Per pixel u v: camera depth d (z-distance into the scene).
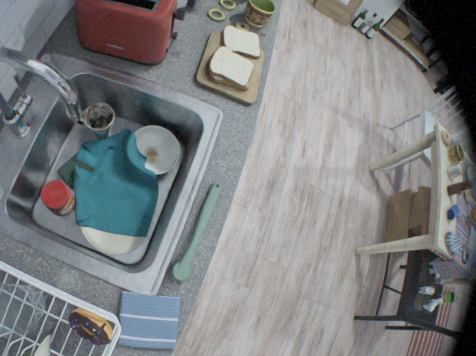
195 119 0.776
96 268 0.695
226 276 1.586
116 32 0.670
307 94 1.764
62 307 0.683
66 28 0.802
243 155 0.738
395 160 1.405
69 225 0.883
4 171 0.730
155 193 0.868
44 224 0.884
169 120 0.843
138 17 0.603
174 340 0.661
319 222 1.629
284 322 1.542
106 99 0.867
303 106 1.748
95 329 0.567
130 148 0.852
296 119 1.731
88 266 0.695
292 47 1.828
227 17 0.812
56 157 0.911
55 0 0.717
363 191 1.660
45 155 0.837
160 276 0.690
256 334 1.535
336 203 1.647
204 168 0.728
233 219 1.633
